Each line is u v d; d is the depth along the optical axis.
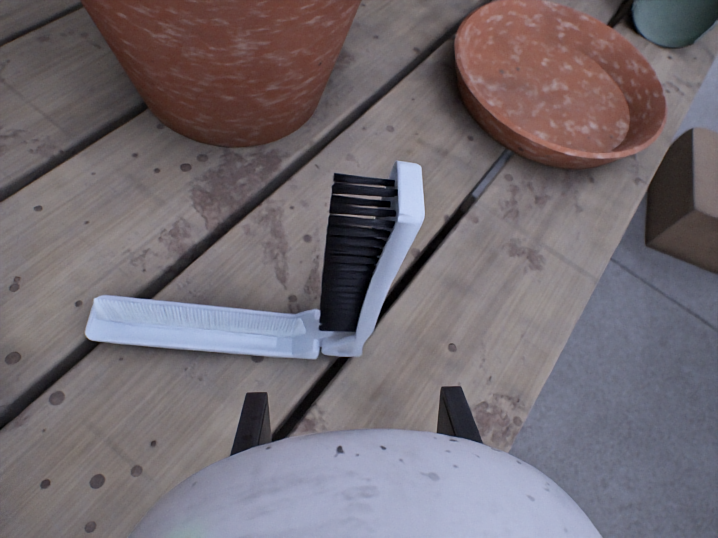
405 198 0.132
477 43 0.373
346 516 0.054
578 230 0.315
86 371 0.222
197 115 0.263
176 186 0.276
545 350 0.269
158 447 0.212
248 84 0.239
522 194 0.321
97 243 0.252
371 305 0.182
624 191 0.339
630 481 1.119
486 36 0.379
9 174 0.261
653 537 1.069
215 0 0.187
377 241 0.147
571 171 0.339
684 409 1.231
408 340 0.257
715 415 1.238
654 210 1.489
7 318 0.226
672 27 0.446
